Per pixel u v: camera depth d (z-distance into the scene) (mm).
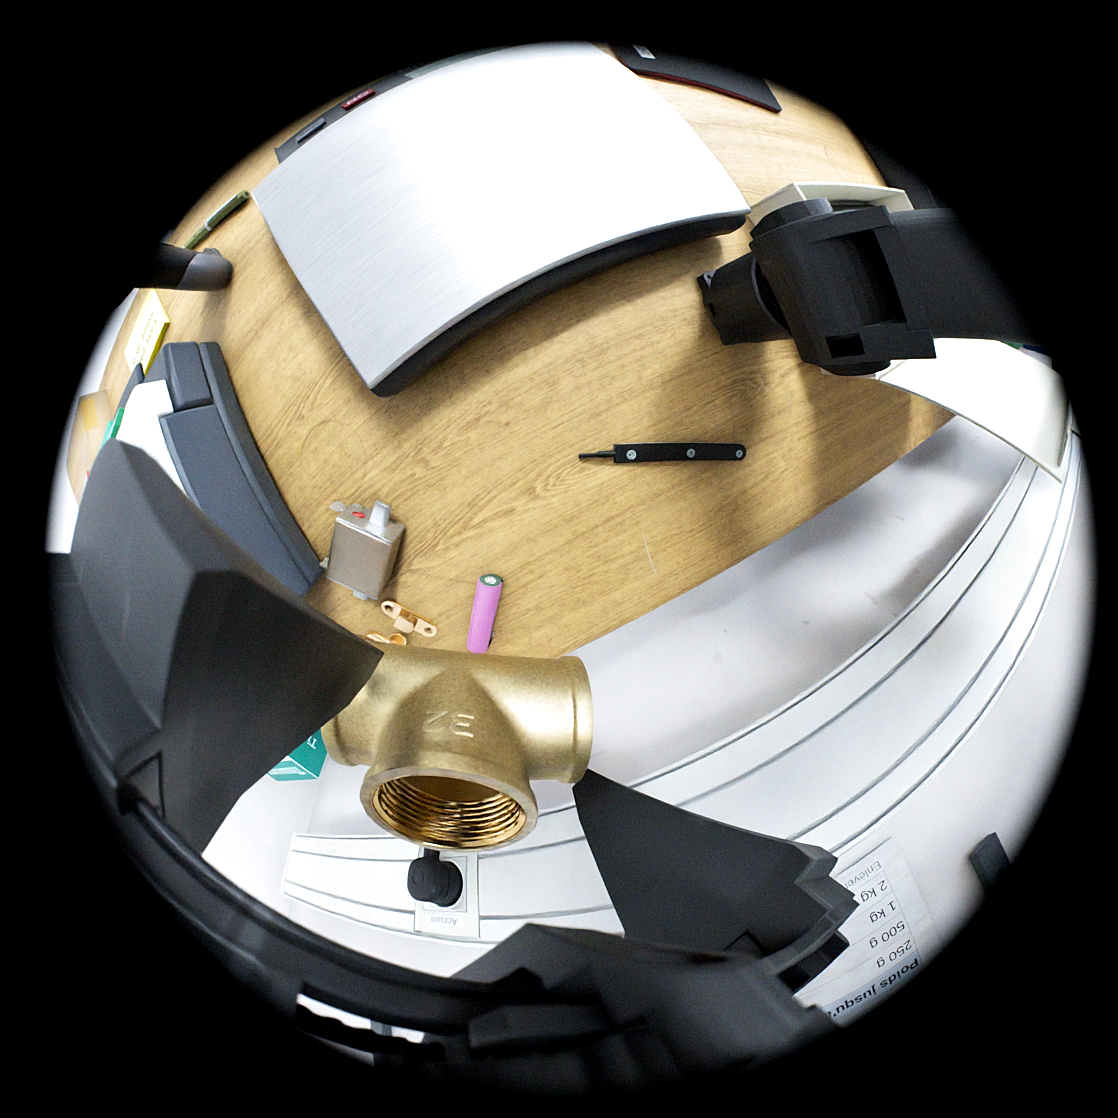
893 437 220
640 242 114
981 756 69
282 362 135
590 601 266
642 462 214
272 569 155
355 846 206
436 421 182
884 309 57
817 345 89
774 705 209
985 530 122
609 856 70
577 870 143
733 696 235
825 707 146
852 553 262
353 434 175
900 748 99
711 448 209
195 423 94
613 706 289
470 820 84
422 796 86
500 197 86
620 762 241
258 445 158
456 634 265
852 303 63
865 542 259
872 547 249
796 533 329
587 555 244
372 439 179
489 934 118
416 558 226
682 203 92
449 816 83
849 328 71
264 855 205
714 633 294
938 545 192
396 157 56
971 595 112
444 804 87
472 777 62
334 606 235
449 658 101
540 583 251
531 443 199
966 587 119
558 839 165
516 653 283
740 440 213
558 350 171
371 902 150
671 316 165
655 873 58
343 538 180
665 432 205
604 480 218
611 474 216
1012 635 71
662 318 165
